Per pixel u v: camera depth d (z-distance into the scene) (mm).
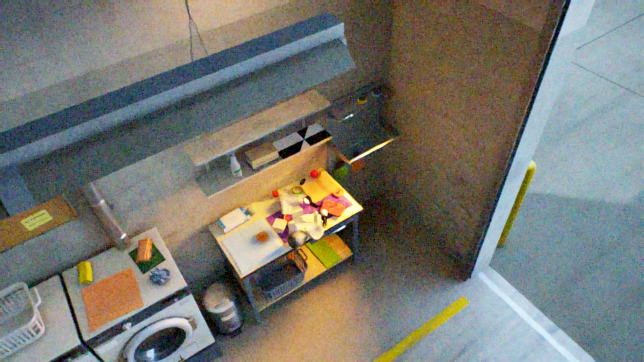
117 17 2446
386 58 3848
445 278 4337
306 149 3589
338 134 4060
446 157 3817
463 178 3750
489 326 3990
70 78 2496
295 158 3953
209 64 1556
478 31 2950
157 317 3112
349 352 3896
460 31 3078
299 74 1637
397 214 4897
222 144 3171
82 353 2888
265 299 4078
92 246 3272
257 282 4170
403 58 3716
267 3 2904
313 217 3812
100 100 1444
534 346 3850
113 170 1394
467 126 3434
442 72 3403
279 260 4241
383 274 4401
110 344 3000
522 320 4012
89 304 2991
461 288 4256
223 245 3675
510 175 3335
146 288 3058
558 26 2469
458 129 3534
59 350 2790
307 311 4176
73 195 2939
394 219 4853
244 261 3555
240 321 4053
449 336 3947
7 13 2158
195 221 3718
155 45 2656
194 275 4126
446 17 3128
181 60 2803
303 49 1676
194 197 3551
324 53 1681
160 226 3531
